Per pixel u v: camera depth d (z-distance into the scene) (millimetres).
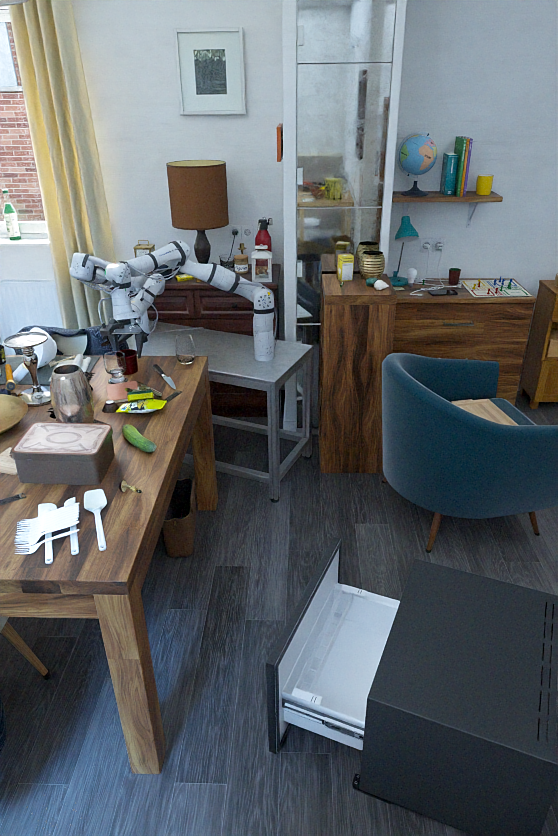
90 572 1446
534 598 1828
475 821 1588
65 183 3316
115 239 3623
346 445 3083
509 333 3381
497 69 3131
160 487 1753
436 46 3092
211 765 1810
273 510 2895
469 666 1617
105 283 2734
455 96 3197
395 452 2588
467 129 3269
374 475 3144
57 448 1736
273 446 2791
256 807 1703
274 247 3610
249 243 3604
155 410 2125
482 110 3223
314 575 1925
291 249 2990
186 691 2033
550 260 3586
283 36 2563
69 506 1609
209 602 2383
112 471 1827
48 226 3345
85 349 2704
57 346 2740
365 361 2858
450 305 3317
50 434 1805
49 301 3723
